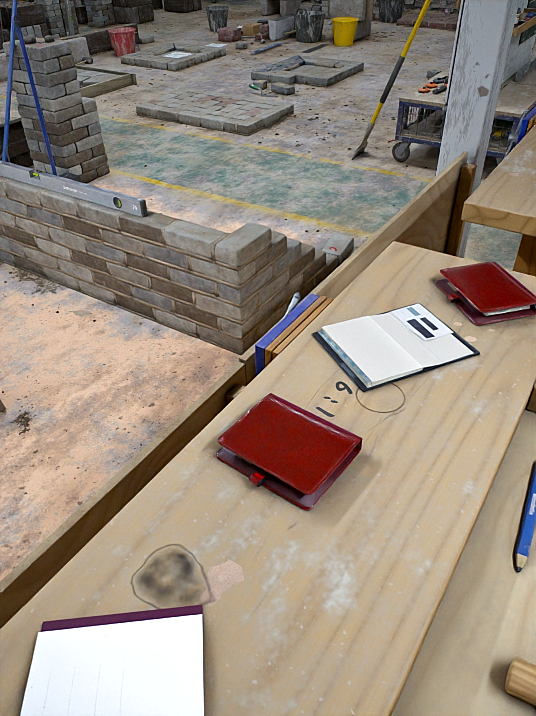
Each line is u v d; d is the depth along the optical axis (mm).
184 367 2189
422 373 829
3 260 2850
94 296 2579
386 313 944
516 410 766
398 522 633
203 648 531
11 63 3190
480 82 2105
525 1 3572
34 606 566
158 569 593
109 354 2261
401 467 694
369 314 949
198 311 2234
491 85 2094
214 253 2018
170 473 694
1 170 2520
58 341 2336
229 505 655
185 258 2112
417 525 630
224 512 648
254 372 1302
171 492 672
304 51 6641
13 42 3161
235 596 570
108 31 6455
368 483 676
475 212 1287
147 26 8203
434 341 882
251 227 2093
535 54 6276
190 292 2203
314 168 3769
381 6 7955
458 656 564
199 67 6120
